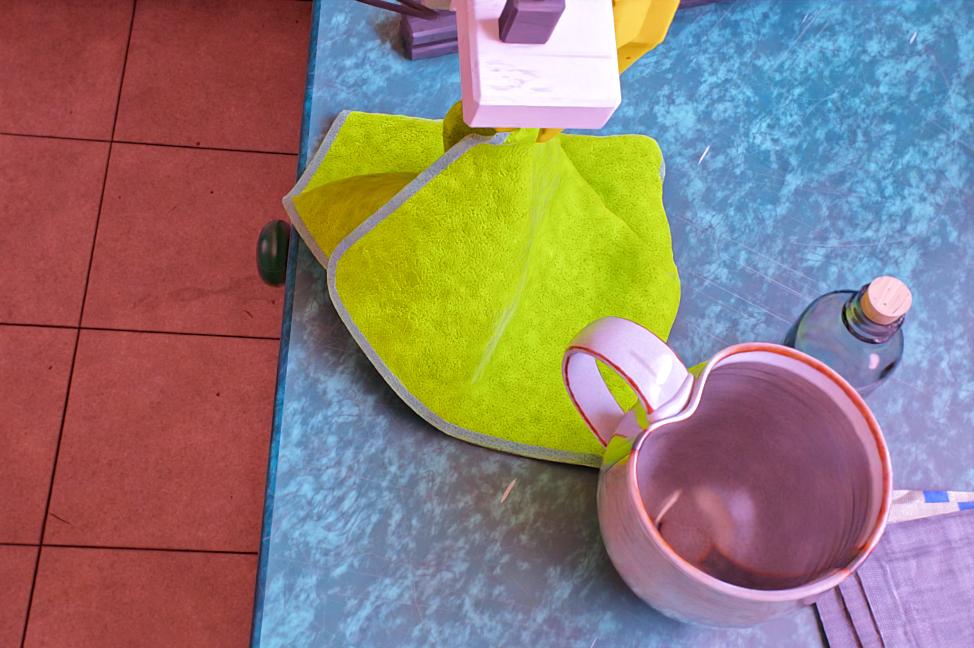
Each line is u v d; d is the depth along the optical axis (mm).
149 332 1477
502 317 485
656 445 478
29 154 1561
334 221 497
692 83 589
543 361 516
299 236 536
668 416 408
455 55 583
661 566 395
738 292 544
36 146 1567
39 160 1559
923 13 620
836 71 600
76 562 1354
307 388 506
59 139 1574
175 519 1384
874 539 390
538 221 504
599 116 301
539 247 516
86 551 1360
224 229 1542
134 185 1556
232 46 1658
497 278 468
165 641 1328
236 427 1435
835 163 577
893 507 500
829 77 598
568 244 527
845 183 573
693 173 568
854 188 572
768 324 538
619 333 411
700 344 531
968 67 608
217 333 1482
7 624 1321
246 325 1490
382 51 581
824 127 585
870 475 407
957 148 587
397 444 500
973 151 587
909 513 499
